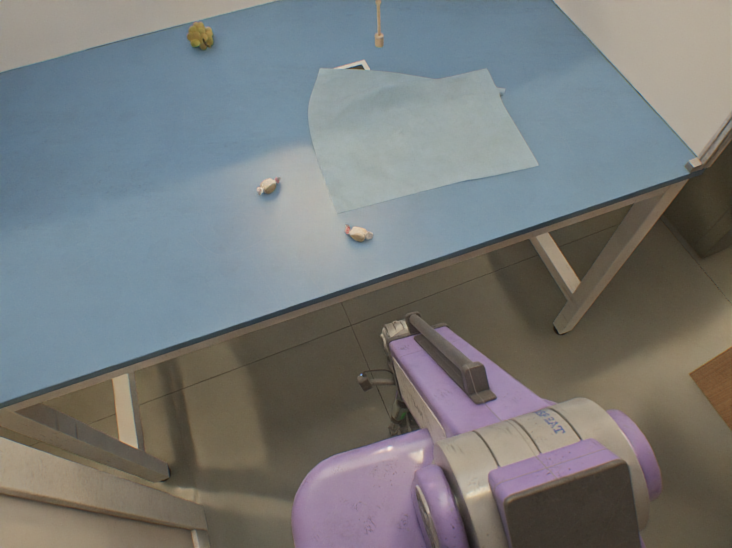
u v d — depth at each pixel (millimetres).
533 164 975
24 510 695
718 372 1358
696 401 1530
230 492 1453
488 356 1627
